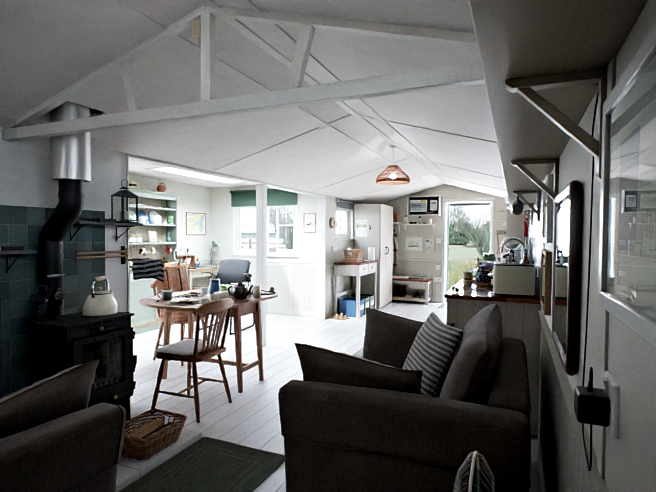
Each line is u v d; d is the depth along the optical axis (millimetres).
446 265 8455
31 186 2589
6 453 1226
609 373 749
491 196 7980
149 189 6231
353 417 1686
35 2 1639
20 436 1318
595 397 716
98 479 1545
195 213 7111
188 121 2949
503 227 7913
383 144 4655
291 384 1811
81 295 2865
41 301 2356
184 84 2473
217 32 2085
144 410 3191
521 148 1563
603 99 810
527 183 2602
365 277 7679
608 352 775
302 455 1825
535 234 3600
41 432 1347
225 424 2966
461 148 3802
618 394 688
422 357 2239
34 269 2581
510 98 996
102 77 2159
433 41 1527
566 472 1256
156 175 5997
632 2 584
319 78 2650
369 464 1707
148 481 2267
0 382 1974
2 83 2061
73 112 2416
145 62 2178
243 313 3652
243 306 3650
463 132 3100
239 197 7263
